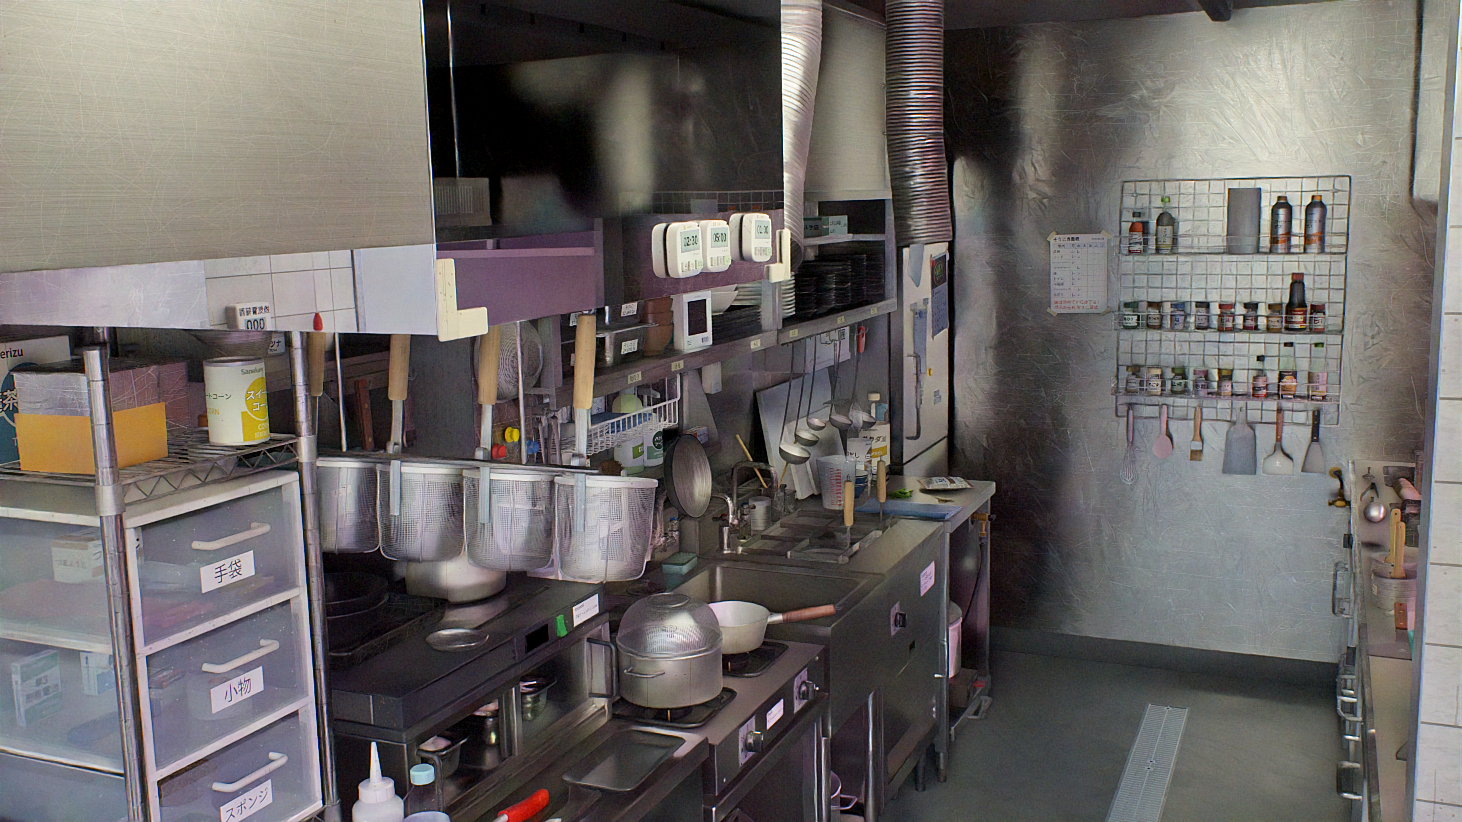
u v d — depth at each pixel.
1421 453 4.317
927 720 4.072
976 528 4.701
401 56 1.272
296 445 1.836
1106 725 4.687
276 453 2.246
